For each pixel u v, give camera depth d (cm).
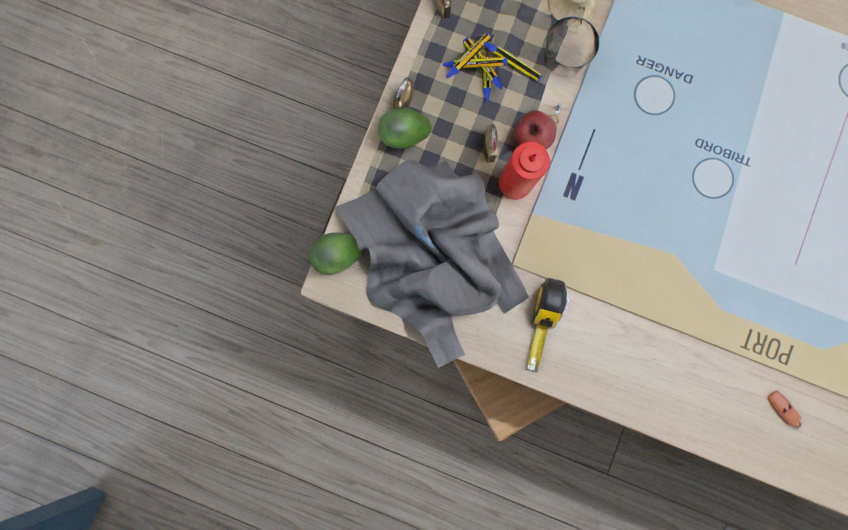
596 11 136.3
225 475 200.6
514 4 136.2
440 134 134.1
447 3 131.7
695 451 127.6
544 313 124.5
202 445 201.5
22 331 205.5
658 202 131.8
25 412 203.0
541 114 128.3
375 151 134.0
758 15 135.3
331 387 202.8
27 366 204.4
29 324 205.7
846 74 133.9
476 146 133.8
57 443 202.1
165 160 210.2
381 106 134.9
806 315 129.3
